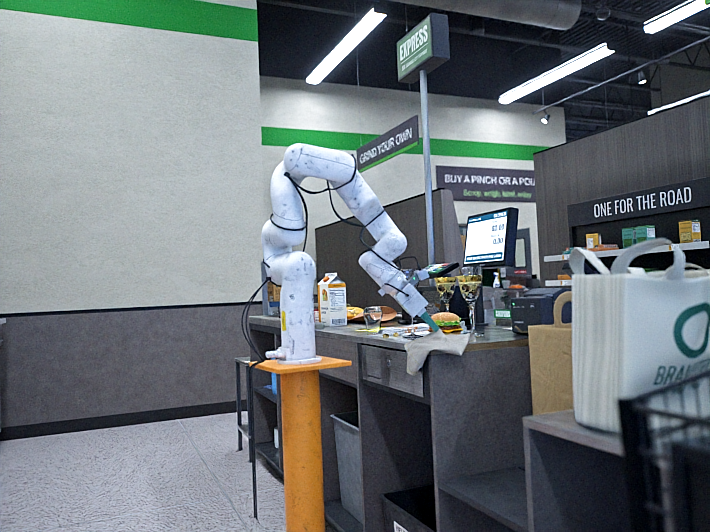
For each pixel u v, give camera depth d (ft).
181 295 16.356
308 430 5.322
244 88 17.376
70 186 15.402
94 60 15.796
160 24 16.515
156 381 15.968
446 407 5.333
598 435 3.594
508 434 5.583
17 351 14.719
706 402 3.856
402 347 5.807
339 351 7.349
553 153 14.641
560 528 4.177
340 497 8.420
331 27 31.983
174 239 16.362
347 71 32.219
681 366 3.627
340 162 5.224
